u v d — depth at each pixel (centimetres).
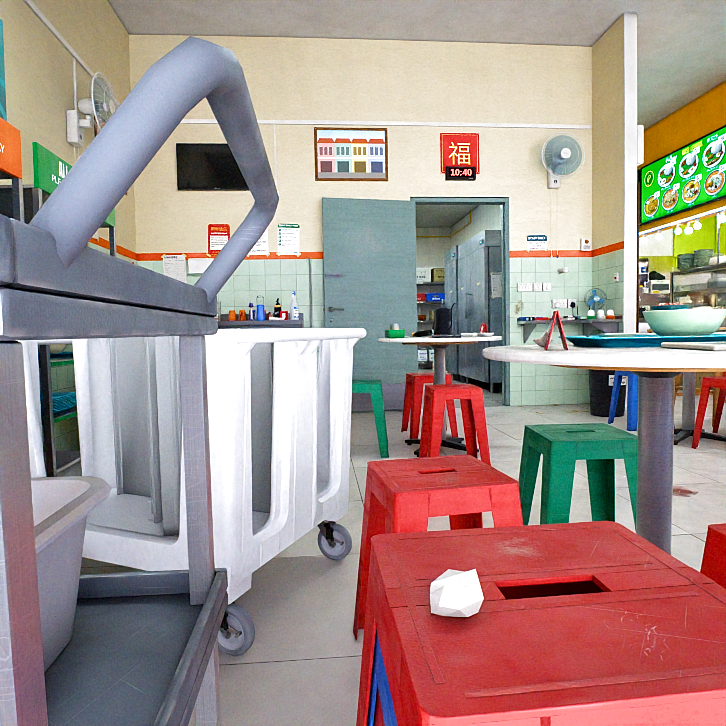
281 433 146.0
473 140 524.1
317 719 108.1
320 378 188.5
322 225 502.3
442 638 37.4
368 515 130.1
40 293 23.4
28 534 23.9
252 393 157.7
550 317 541.9
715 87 622.2
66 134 363.4
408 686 34.0
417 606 41.8
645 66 571.3
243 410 124.7
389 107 516.4
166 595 65.2
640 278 966.5
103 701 46.1
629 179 481.5
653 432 122.4
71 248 25.1
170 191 503.5
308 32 496.6
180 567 129.3
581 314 544.6
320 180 513.8
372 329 515.8
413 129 519.6
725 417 450.1
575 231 539.5
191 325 50.9
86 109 364.1
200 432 61.7
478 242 666.5
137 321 35.5
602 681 32.2
